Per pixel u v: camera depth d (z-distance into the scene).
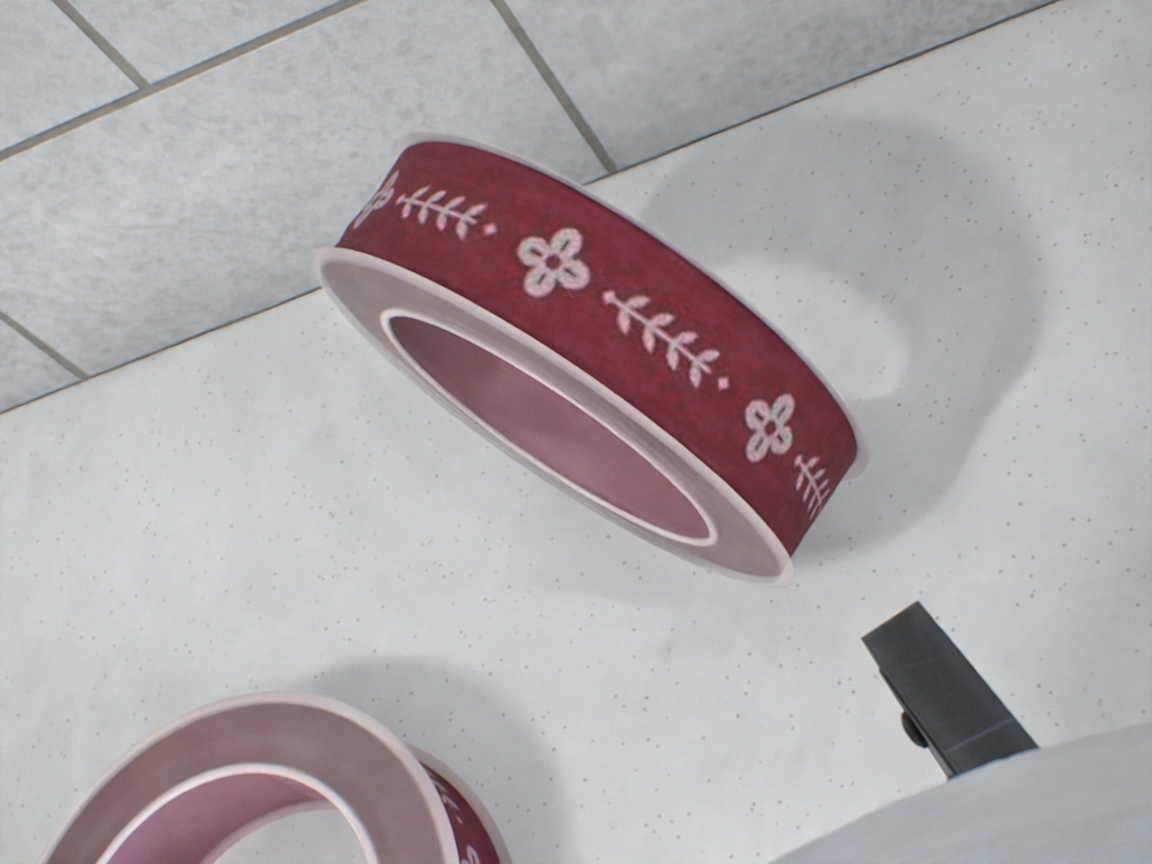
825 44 0.373
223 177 0.383
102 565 0.411
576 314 0.260
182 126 0.368
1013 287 0.346
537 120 0.381
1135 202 0.343
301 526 0.392
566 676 0.347
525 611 0.358
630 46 0.366
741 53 0.372
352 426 0.399
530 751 0.342
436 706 0.356
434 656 0.362
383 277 0.282
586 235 0.263
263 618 0.384
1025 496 0.325
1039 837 0.063
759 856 0.314
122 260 0.402
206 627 0.390
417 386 0.397
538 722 0.345
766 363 0.270
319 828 0.354
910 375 0.346
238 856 0.359
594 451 0.345
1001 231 0.353
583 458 0.345
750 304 0.370
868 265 0.362
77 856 0.342
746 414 0.270
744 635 0.335
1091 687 0.304
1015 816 0.064
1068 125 0.358
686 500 0.333
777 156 0.385
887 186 0.369
